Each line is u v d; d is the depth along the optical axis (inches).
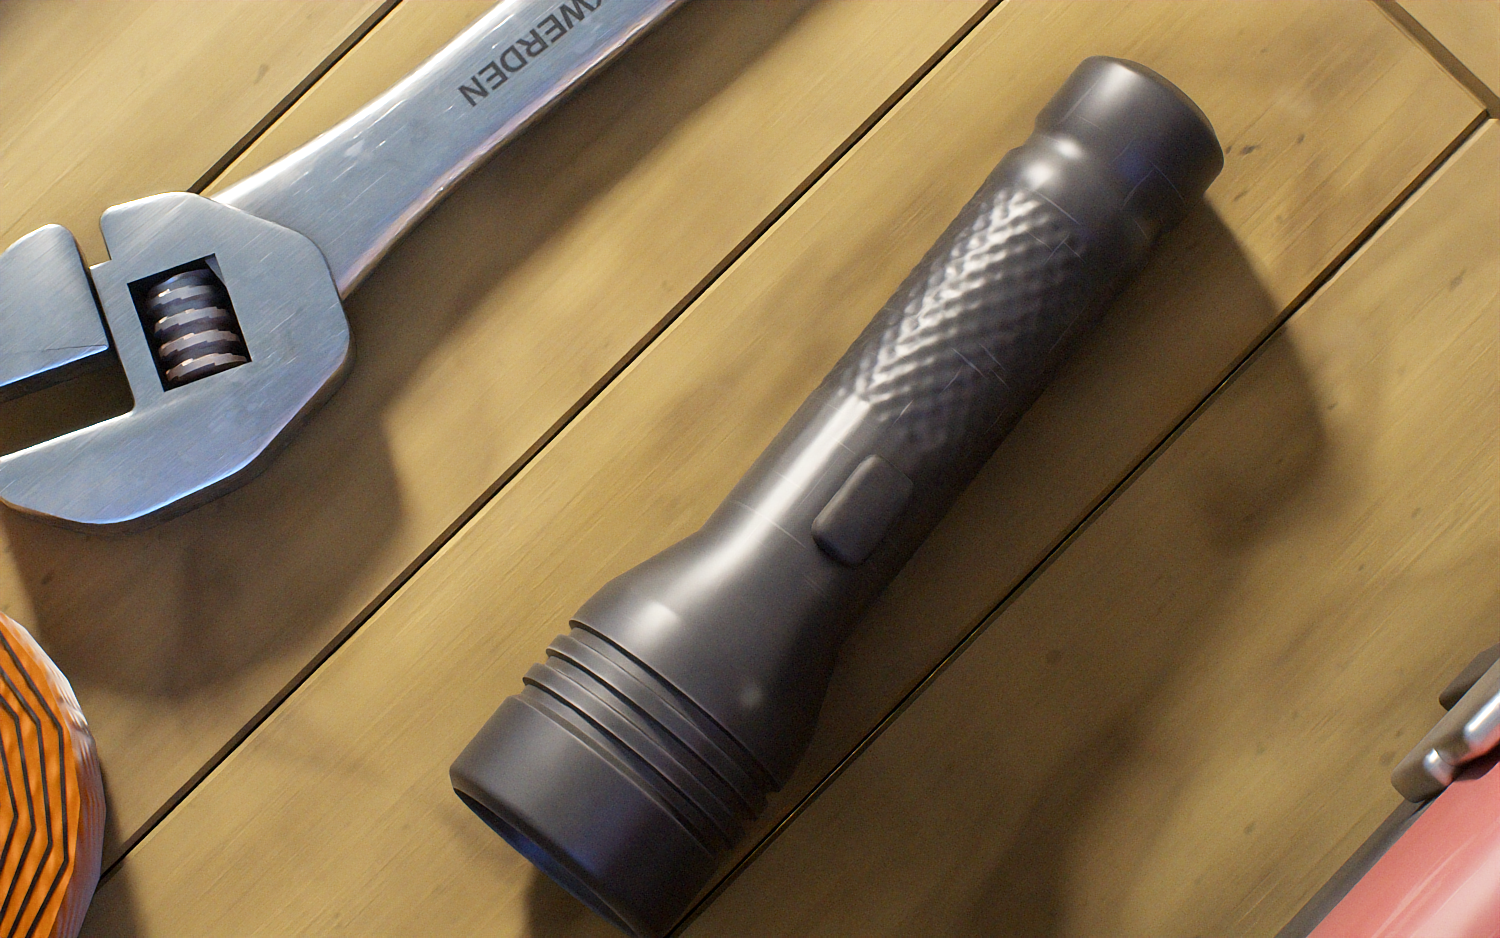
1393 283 28.18
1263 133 28.38
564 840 25.86
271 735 27.79
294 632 27.91
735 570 26.50
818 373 28.15
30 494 27.49
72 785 26.77
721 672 26.13
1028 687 27.75
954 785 27.64
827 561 26.59
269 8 28.67
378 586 27.96
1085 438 28.03
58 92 28.59
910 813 27.62
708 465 28.05
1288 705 27.69
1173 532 27.91
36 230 27.88
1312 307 28.16
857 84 28.50
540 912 27.55
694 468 28.05
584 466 28.07
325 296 27.73
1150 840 27.56
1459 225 28.24
